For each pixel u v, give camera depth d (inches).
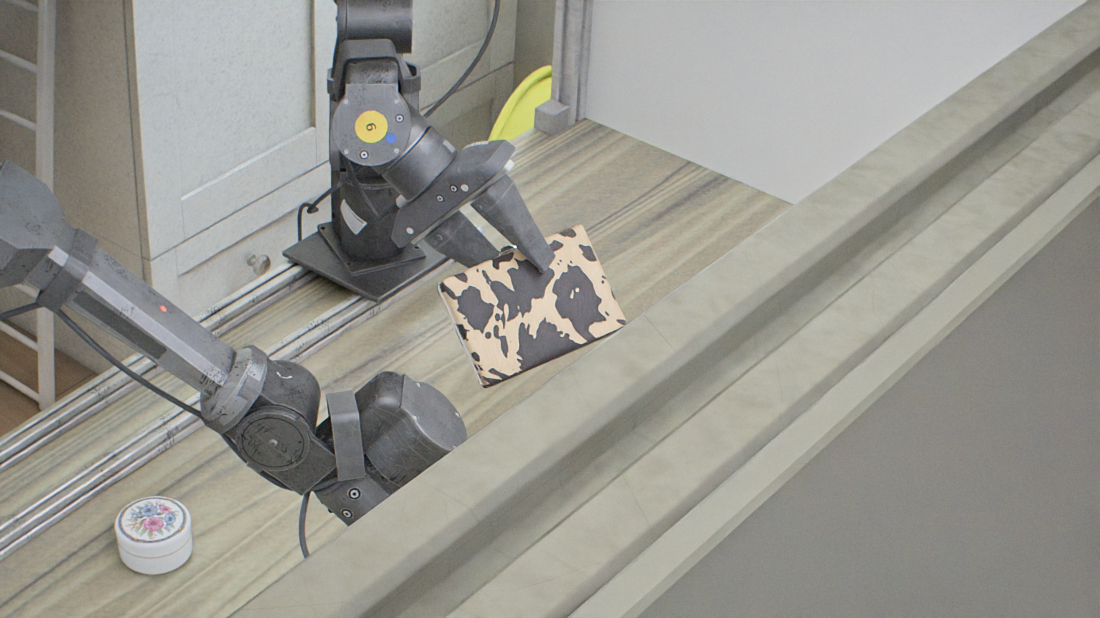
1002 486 12.76
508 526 9.16
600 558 8.67
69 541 57.83
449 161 54.95
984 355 11.10
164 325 46.99
